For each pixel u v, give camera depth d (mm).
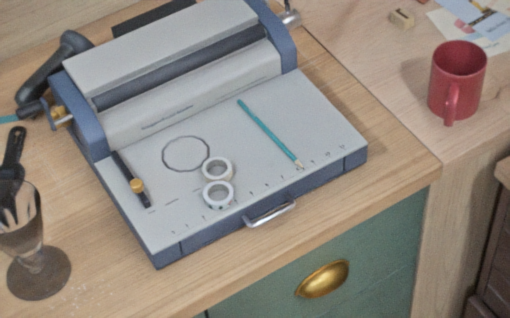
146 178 1245
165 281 1192
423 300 1660
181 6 1462
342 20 1505
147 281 1194
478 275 1728
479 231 1584
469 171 1400
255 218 1238
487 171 1435
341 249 1352
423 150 1308
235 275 1190
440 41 1456
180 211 1204
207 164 1235
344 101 1383
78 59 1300
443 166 1298
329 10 1524
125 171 1238
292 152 1258
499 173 1341
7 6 1431
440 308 1736
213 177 1219
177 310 1162
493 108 1353
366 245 1389
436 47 1308
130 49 1306
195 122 1308
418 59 1432
